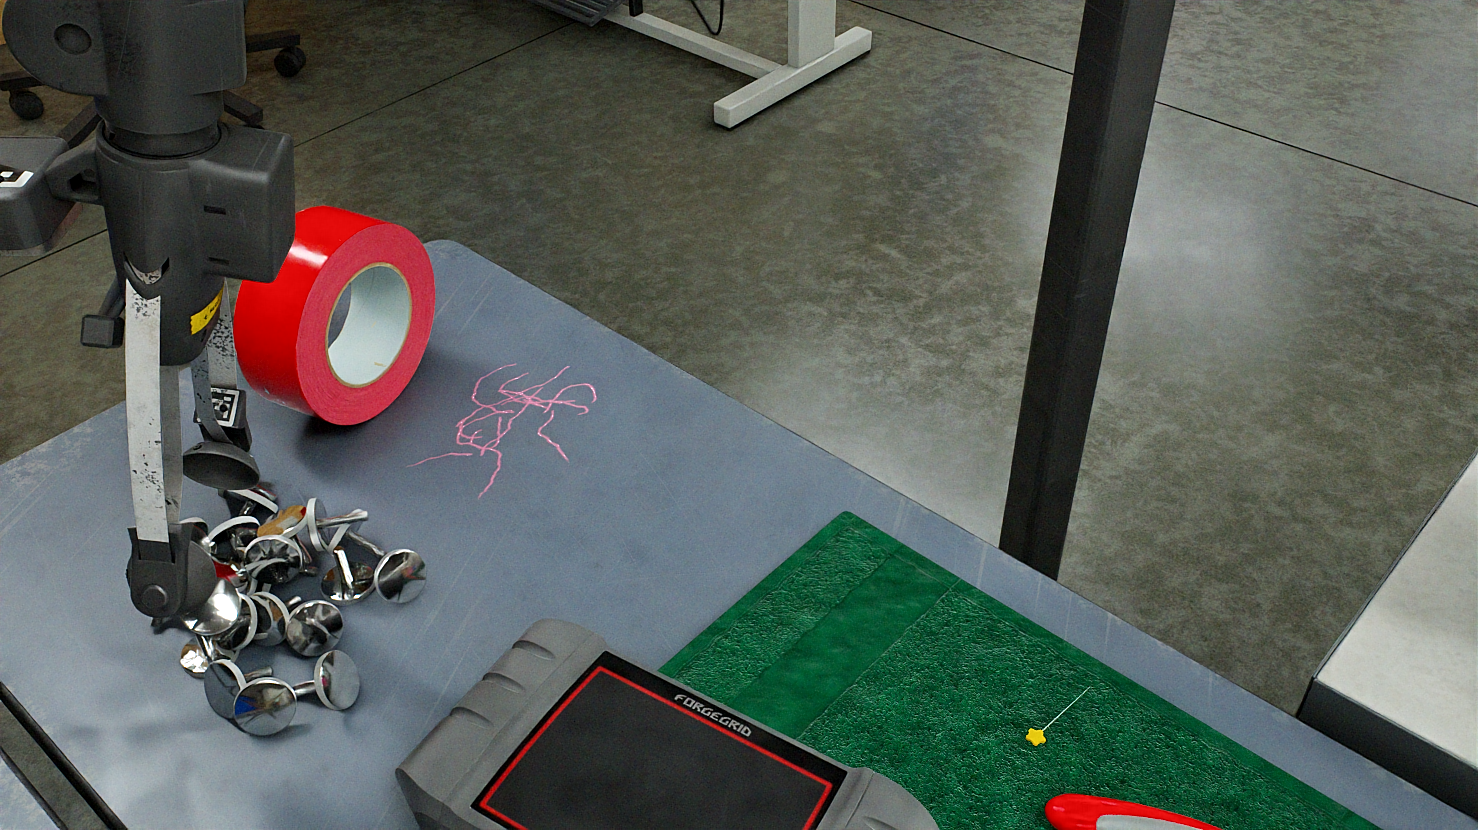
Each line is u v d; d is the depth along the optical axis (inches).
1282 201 94.50
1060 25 117.35
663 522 30.84
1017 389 79.42
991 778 25.21
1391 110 104.03
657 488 31.71
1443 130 101.44
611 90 110.18
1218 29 115.82
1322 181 96.38
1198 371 80.28
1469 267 87.75
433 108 108.49
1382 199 94.33
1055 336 35.02
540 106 108.33
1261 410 77.42
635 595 29.14
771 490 31.56
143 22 18.68
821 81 110.46
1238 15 117.83
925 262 89.87
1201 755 25.50
